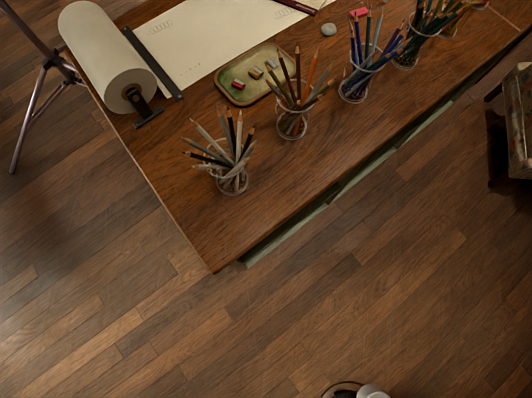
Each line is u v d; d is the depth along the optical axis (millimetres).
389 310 1298
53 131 1602
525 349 1225
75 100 1661
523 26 648
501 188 1457
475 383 1192
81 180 1510
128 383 1222
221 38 639
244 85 589
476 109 1599
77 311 1315
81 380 1224
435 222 1413
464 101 1615
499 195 1446
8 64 1764
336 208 1443
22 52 1790
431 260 1359
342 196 1460
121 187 1494
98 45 485
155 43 639
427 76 603
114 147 1562
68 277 1362
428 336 1258
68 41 520
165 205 530
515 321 1263
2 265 1381
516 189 1454
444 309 1291
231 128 416
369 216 1428
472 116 1586
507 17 656
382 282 1335
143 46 632
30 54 1782
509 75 1402
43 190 1497
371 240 1394
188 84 603
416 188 1465
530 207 1423
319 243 1395
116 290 1343
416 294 1315
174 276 1360
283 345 1265
